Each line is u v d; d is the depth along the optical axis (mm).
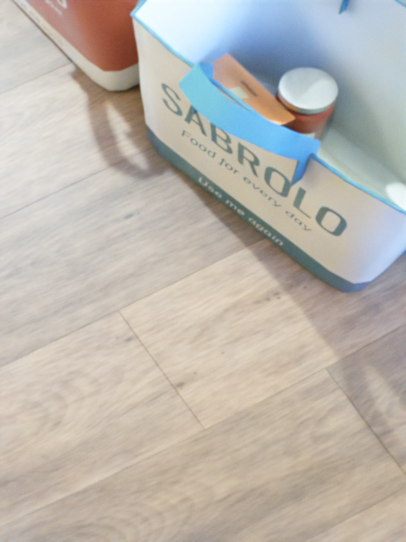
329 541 849
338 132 1005
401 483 870
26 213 971
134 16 679
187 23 789
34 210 972
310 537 851
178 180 985
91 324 928
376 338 924
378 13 731
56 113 1014
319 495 866
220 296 939
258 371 912
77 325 927
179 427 891
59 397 901
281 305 936
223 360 915
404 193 978
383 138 940
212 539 851
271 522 857
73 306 934
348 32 799
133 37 898
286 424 892
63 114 1014
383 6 714
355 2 743
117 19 841
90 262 951
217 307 935
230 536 852
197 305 936
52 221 967
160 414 896
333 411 897
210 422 893
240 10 863
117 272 948
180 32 800
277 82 1016
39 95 1023
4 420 892
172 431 890
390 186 981
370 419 894
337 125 999
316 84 851
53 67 1037
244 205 902
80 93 1024
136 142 1001
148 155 995
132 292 940
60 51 1045
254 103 858
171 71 710
